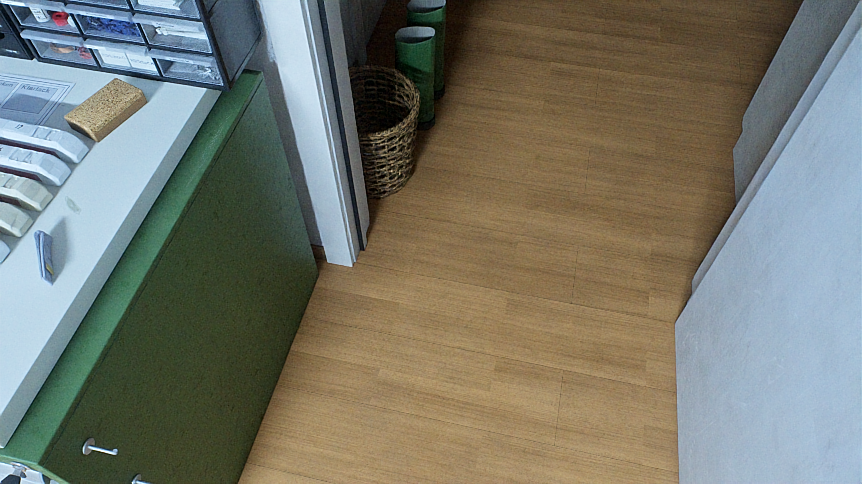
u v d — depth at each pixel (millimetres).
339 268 1772
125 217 944
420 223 1859
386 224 1858
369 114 1935
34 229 931
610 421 1519
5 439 787
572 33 2357
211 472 1288
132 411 964
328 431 1509
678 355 1581
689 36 2343
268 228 1351
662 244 1811
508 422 1519
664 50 2299
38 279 882
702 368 1389
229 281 1212
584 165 1985
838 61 1057
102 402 885
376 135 1653
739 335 1208
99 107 1036
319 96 1278
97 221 939
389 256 1794
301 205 1618
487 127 2082
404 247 1811
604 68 2245
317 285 1740
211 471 1287
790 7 2440
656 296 1714
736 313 1240
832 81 990
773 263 1105
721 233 1554
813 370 913
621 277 1749
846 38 1071
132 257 950
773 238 1121
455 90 2184
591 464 1461
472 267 1771
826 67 1129
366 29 2273
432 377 1585
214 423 1260
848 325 841
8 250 901
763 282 1135
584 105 2138
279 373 1582
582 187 1934
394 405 1544
